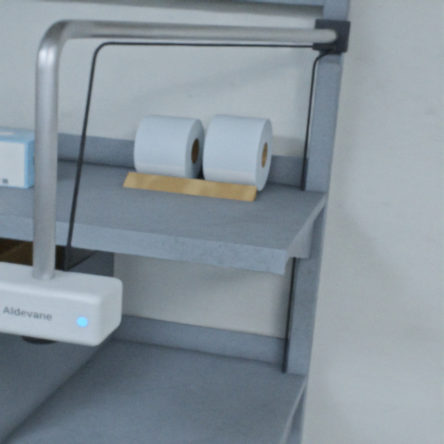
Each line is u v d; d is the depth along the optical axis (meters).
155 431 1.205
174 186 1.277
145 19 1.400
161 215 1.127
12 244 1.310
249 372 1.421
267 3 1.348
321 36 1.199
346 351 1.463
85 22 0.869
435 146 1.342
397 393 1.460
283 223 1.127
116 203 1.177
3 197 1.169
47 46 0.806
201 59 1.395
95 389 1.322
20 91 1.484
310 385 1.494
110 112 1.455
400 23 1.308
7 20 1.457
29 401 1.219
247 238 1.042
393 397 1.463
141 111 1.441
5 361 1.127
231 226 1.094
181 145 1.286
